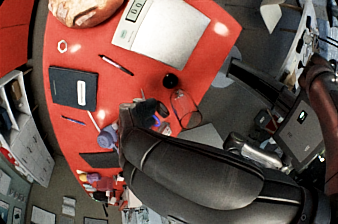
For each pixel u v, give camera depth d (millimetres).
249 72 854
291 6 442
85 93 336
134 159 52
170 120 527
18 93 545
